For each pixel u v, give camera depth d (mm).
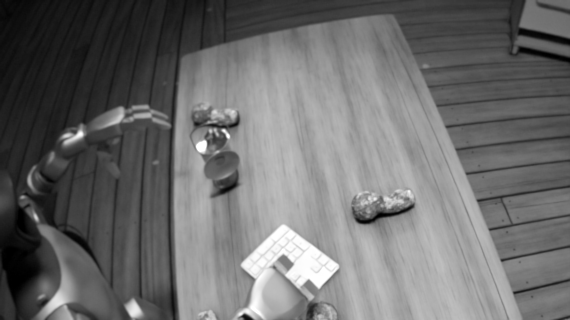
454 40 2438
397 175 993
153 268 1789
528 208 2036
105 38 2358
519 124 2222
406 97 1083
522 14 2137
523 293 1886
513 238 1973
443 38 2437
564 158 2167
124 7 2502
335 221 940
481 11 2586
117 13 2473
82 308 593
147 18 2435
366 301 884
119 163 1990
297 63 1108
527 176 2101
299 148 1001
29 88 2176
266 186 959
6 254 508
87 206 1872
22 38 2425
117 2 2536
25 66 2269
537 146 2178
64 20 2473
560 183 2106
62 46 2340
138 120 724
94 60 2269
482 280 920
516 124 2219
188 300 854
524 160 2136
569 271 1940
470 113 2217
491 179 2075
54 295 557
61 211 1854
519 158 2137
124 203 1891
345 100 1065
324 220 939
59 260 585
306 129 1023
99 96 2142
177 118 1018
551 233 2000
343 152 1005
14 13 2593
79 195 1891
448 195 984
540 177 2107
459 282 914
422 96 1088
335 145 1011
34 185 694
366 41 1158
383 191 975
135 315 996
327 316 815
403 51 1150
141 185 1936
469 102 2256
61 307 557
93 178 1934
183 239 900
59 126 2051
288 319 694
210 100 1044
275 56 1116
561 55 2486
